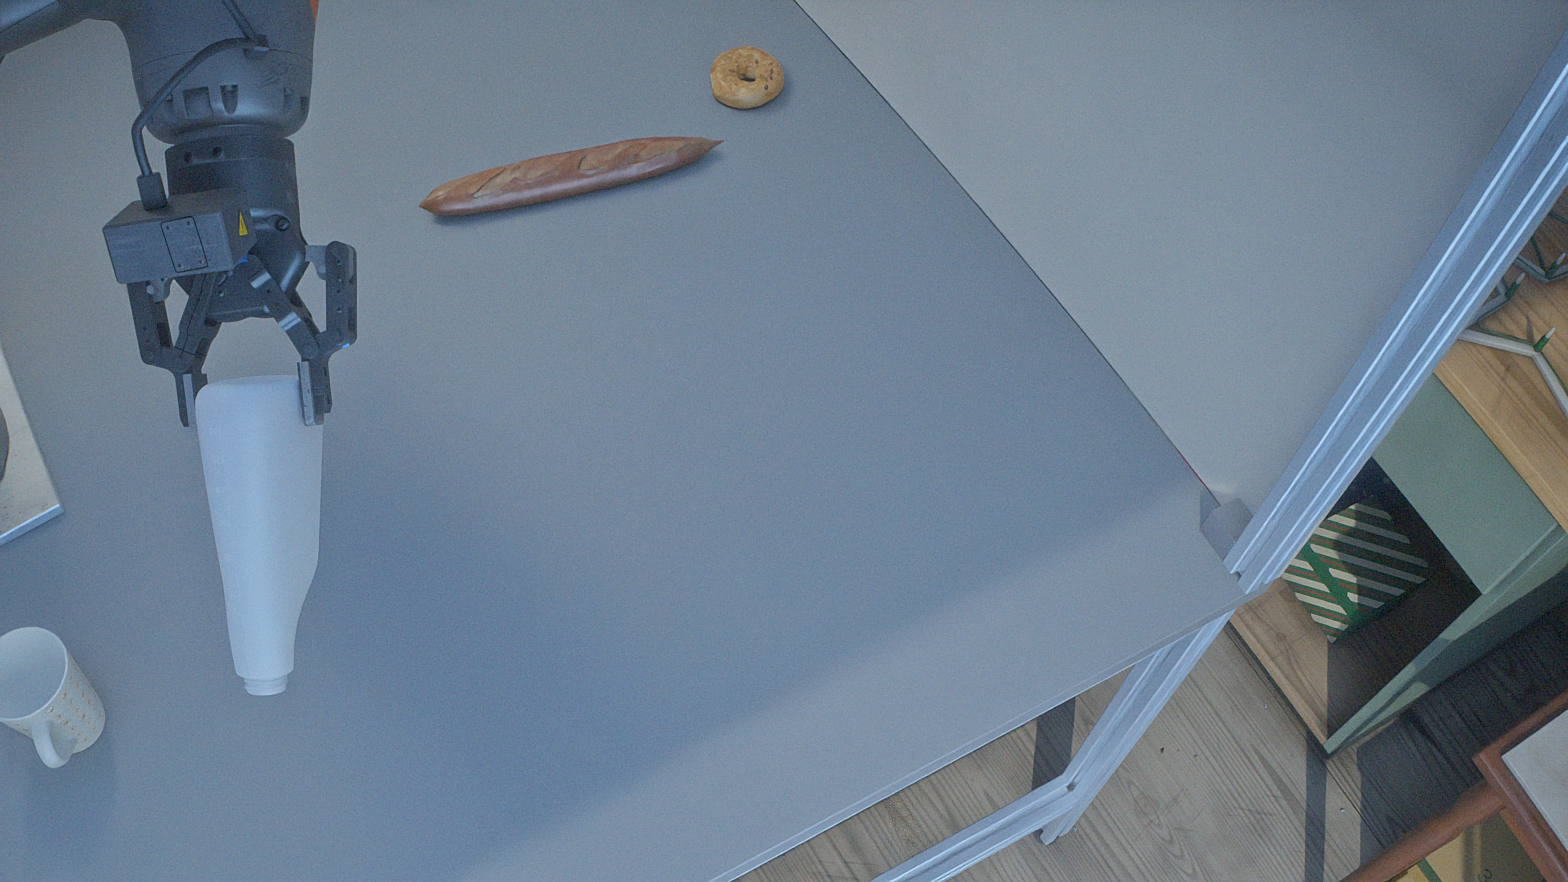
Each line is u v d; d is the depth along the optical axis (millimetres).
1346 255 935
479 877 1147
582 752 1180
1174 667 1392
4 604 1226
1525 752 1374
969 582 1230
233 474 742
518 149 1387
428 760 1178
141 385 1298
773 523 1247
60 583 1231
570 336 1310
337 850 1154
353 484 1260
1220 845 2004
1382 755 2048
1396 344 900
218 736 1185
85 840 1156
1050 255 1295
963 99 1278
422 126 1399
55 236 1361
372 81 1423
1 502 1243
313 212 1363
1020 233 1322
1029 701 1195
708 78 1420
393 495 1256
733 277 1333
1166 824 2013
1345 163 885
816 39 1440
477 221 1356
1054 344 1311
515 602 1223
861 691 1197
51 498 1243
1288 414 1096
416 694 1196
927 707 1193
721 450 1270
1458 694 2081
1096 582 1231
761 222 1355
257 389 730
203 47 642
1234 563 1219
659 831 1159
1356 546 1909
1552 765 1370
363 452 1271
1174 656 1380
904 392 1291
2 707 1111
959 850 1777
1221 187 1019
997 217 1344
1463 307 841
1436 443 1406
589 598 1224
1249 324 1081
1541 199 734
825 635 1213
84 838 1157
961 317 1319
